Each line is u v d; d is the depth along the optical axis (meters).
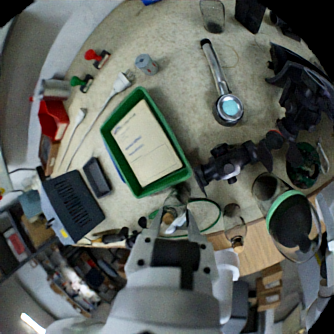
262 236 0.299
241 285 1.112
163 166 0.230
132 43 0.149
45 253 2.628
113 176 0.322
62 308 2.113
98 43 0.170
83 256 3.209
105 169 0.327
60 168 0.482
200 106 0.164
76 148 0.351
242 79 0.107
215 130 0.169
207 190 0.216
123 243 0.439
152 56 0.153
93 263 3.326
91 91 0.247
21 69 0.117
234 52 0.086
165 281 0.057
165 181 0.239
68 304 2.334
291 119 0.061
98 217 0.390
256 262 0.337
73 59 0.227
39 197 0.711
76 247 3.508
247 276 1.114
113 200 0.362
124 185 0.315
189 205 0.247
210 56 0.101
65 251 3.161
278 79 0.052
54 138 0.352
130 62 0.175
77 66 0.228
